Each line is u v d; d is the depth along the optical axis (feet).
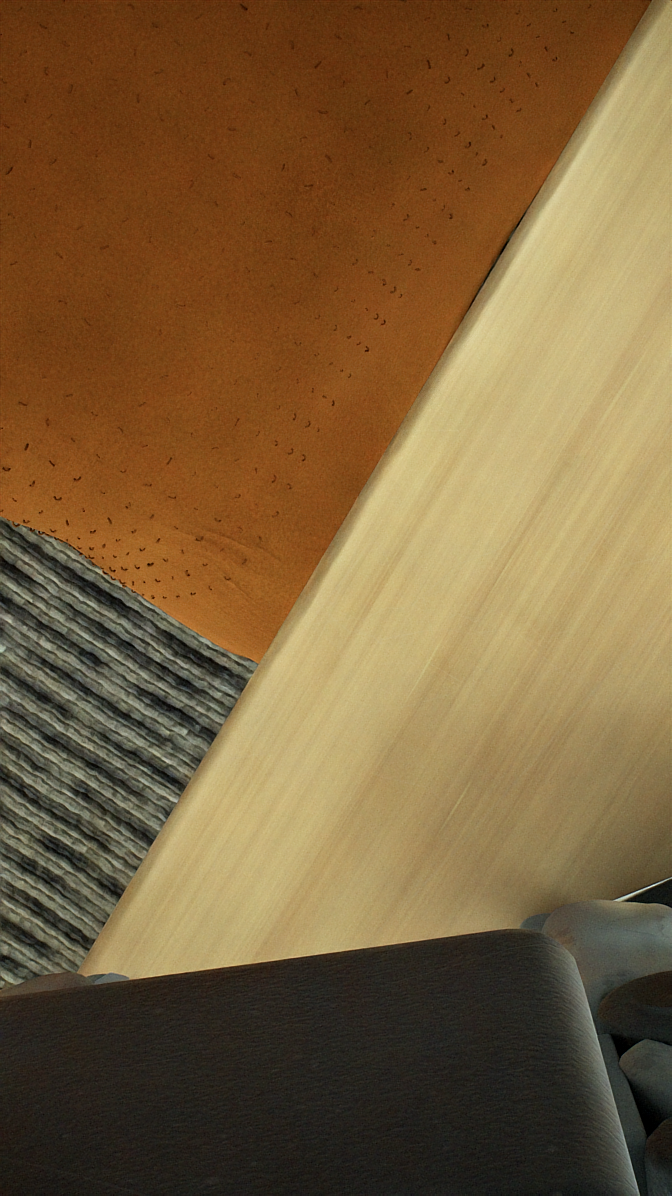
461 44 3.075
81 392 3.077
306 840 2.110
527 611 2.069
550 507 2.063
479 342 2.068
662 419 2.043
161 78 3.050
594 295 2.049
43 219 3.057
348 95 3.049
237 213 3.055
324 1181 0.418
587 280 2.050
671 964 0.798
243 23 3.042
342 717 2.101
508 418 2.066
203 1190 0.420
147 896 2.137
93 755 4.695
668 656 2.050
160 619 4.662
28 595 4.706
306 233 3.066
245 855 2.120
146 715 4.674
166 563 3.241
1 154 3.066
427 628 2.085
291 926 2.115
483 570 2.075
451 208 3.213
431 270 3.263
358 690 2.097
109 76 3.052
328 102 3.048
